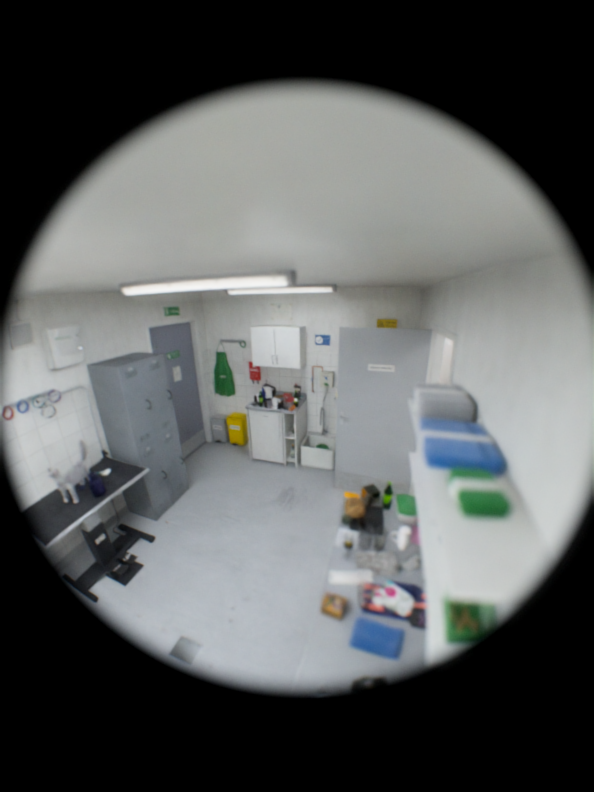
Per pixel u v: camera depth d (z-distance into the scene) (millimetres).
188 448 4175
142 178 282
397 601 1219
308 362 3949
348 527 1735
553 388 668
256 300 3882
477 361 1306
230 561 2426
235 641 1734
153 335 3333
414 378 2741
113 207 360
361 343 2800
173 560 2399
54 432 2143
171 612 1910
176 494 3182
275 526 2856
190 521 2896
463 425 1157
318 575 2293
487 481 794
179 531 2750
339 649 1034
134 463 2651
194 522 2884
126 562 2185
